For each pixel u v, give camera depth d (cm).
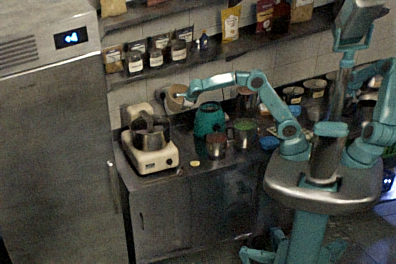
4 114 200.8
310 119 276.5
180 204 278.9
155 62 253.4
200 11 263.2
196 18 265.5
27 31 180.0
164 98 293.7
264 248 311.0
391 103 198.0
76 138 213.5
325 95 294.8
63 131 210.2
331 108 205.9
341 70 193.4
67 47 186.2
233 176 267.7
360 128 258.3
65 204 237.7
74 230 250.2
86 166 224.3
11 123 204.0
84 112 205.5
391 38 290.5
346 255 290.8
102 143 217.2
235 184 271.8
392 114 197.5
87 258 265.6
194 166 265.6
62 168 223.1
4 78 190.6
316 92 286.8
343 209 200.6
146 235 291.8
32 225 243.8
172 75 286.1
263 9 256.2
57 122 206.8
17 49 183.8
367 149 204.9
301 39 282.6
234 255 312.1
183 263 316.9
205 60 254.6
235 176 267.9
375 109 203.4
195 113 302.7
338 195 200.9
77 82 196.0
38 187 228.4
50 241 253.0
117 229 254.2
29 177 223.9
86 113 206.0
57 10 191.9
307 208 209.6
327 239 304.7
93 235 254.6
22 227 243.7
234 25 258.6
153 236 293.2
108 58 261.1
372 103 259.2
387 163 280.5
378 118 200.1
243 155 263.2
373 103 258.7
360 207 198.4
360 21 175.7
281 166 225.5
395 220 304.3
